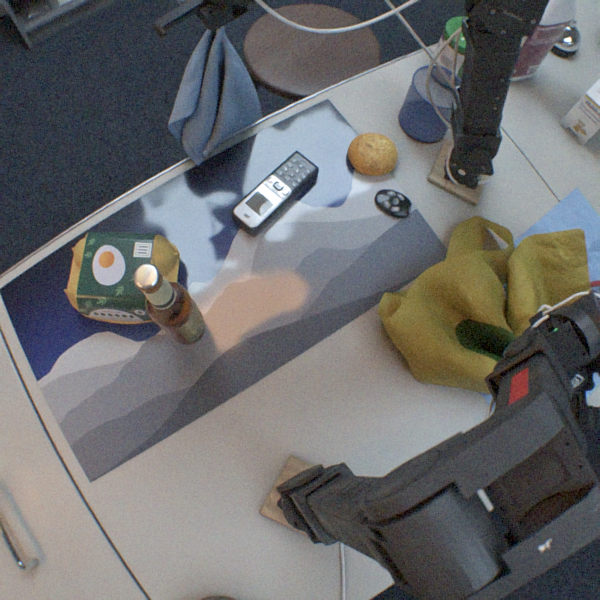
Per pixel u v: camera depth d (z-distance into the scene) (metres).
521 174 0.734
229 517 0.580
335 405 0.625
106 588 0.542
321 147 0.722
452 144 0.671
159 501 0.580
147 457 0.595
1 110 1.803
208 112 0.615
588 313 0.427
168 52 1.904
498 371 0.405
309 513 0.443
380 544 0.263
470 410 0.631
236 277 0.662
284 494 0.517
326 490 0.422
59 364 0.618
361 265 0.675
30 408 0.600
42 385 0.609
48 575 0.540
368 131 0.736
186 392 0.619
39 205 1.690
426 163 0.727
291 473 0.591
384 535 0.229
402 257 0.682
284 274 0.667
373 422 0.622
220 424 0.612
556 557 0.202
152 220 0.678
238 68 0.587
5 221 1.667
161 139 1.782
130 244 0.594
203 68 0.565
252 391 0.625
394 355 0.646
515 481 0.233
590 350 0.419
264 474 0.598
